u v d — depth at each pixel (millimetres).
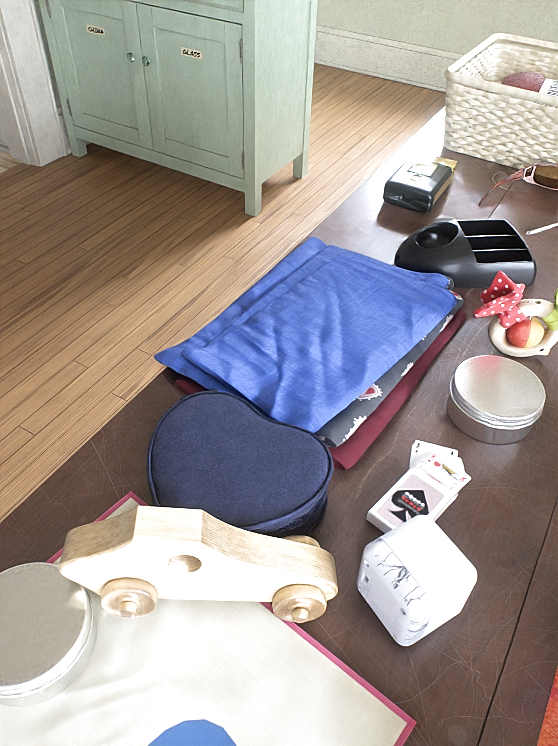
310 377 582
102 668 413
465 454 556
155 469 471
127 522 397
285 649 425
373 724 393
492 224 800
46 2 2189
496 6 2914
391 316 649
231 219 2277
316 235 810
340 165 2611
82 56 2274
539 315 605
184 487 458
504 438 558
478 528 501
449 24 3064
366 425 559
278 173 2545
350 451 537
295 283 700
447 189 909
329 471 478
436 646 433
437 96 3198
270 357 602
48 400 1611
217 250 2129
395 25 3197
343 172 2566
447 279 695
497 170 957
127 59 2175
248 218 2285
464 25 3032
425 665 423
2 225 2207
